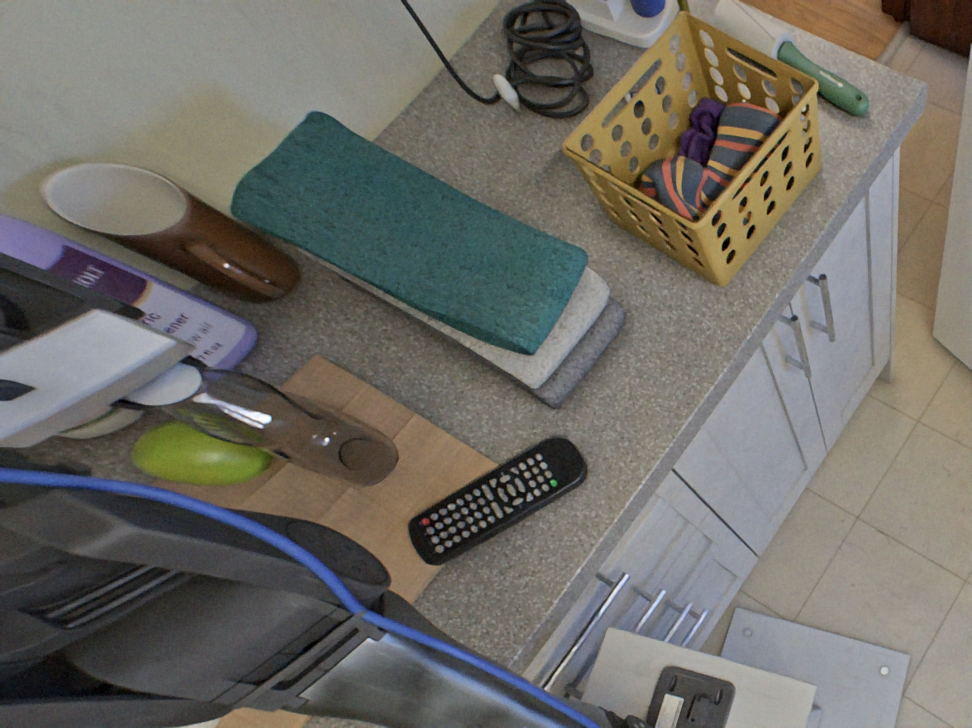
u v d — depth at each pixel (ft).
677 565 3.546
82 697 1.133
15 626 1.144
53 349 1.577
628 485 2.471
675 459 2.597
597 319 2.535
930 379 5.777
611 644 2.262
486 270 2.322
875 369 5.102
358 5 2.898
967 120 3.638
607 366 2.628
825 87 2.880
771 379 3.457
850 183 2.808
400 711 1.372
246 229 2.697
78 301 1.760
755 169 2.660
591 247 2.802
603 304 2.476
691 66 2.772
